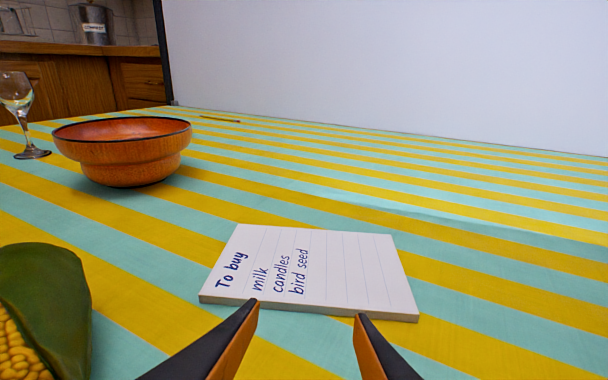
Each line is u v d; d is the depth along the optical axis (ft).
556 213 1.176
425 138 2.336
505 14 1.966
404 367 0.253
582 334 0.639
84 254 0.849
